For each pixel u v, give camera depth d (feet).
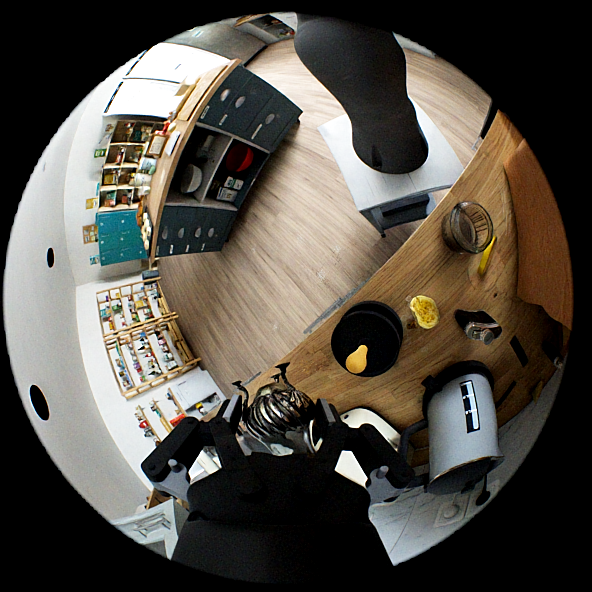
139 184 3.082
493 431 0.220
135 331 8.520
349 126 1.212
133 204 7.345
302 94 2.985
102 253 7.165
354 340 0.975
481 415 0.344
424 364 0.889
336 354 1.040
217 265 6.828
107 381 6.096
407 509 0.457
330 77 0.315
